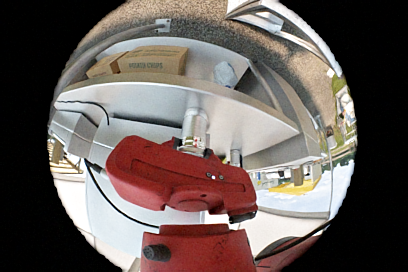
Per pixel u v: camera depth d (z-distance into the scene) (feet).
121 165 0.193
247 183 0.390
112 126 0.627
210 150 0.578
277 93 1.297
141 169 0.242
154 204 0.201
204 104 0.570
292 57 1.341
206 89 0.487
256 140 1.024
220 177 0.359
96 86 0.321
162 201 0.190
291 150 0.976
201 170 0.353
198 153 0.493
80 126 0.523
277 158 1.219
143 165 0.258
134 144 0.296
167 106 0.601
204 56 1.673
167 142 0.450
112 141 0.584
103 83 0.334
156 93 0.487
